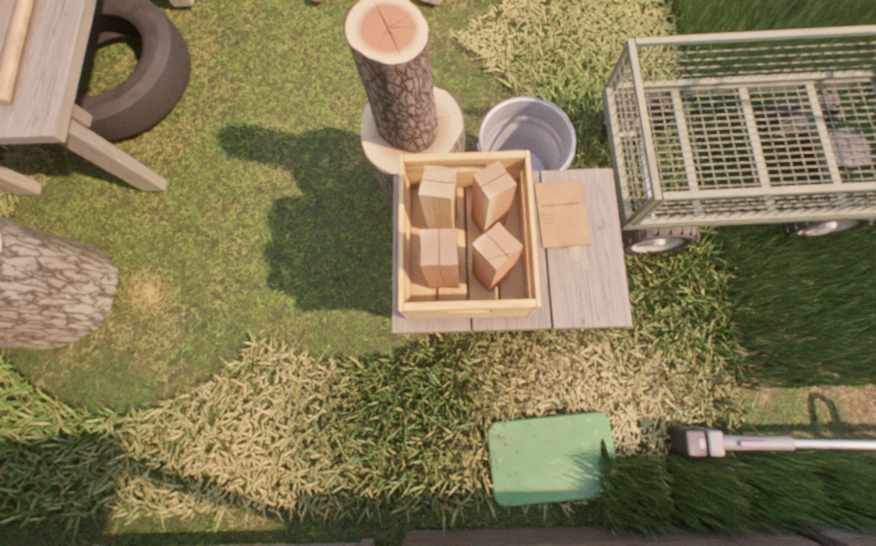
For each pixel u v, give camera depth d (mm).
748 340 1470
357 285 1619
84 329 1528
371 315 1590
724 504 1290
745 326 1495
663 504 1288
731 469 1328
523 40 1835
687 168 1354
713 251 1573
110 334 1589
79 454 1488
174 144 1779
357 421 1441
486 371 1533
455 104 1313
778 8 1764
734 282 1539
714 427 1474
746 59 1737
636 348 1484
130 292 1627
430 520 1419
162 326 1593
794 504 1249
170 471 1470
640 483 1330
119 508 1414
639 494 1383
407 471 1457
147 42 1667
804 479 1313
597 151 1659
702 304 1578
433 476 1421
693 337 1493
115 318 1604
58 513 1444
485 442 1475
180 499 1448
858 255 1523
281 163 1749
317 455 1427
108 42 1911
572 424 1429
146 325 1595
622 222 1324
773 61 1665
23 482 1425
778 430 1468
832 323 1457
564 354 1543
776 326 1524
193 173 1745
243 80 1850
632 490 1299
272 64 1867
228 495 1448
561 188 1170
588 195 1169
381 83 969
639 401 1499
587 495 1376
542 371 1499
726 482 1270
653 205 1141
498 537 1302
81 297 1462
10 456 1452
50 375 1556
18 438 1446
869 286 1553
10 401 1498
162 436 1498
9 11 1306
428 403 1439
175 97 1737
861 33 1218
